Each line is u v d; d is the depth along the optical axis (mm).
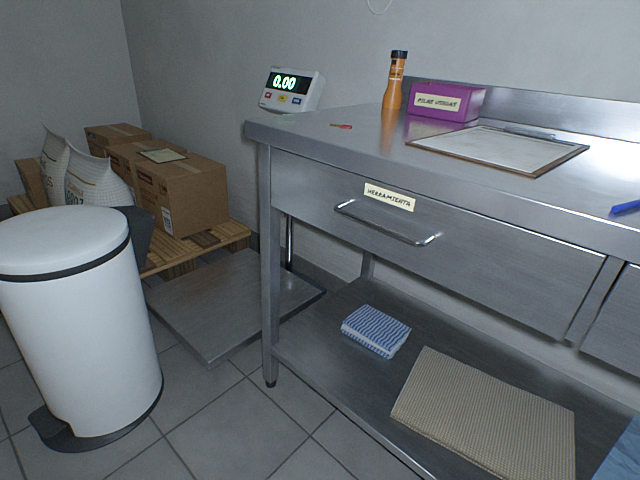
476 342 1158
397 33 1092
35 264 727
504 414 913
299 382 1225
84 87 2169
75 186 1398
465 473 798
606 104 810
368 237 673
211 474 954
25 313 781
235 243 1849
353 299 1316
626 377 981
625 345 448
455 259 567
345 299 1313
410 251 619
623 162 641
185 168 1704
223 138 1887
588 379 1050
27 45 1913
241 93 1671
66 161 1553
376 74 1183
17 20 1850
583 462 835
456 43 992
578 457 845
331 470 980
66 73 2080
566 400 983
